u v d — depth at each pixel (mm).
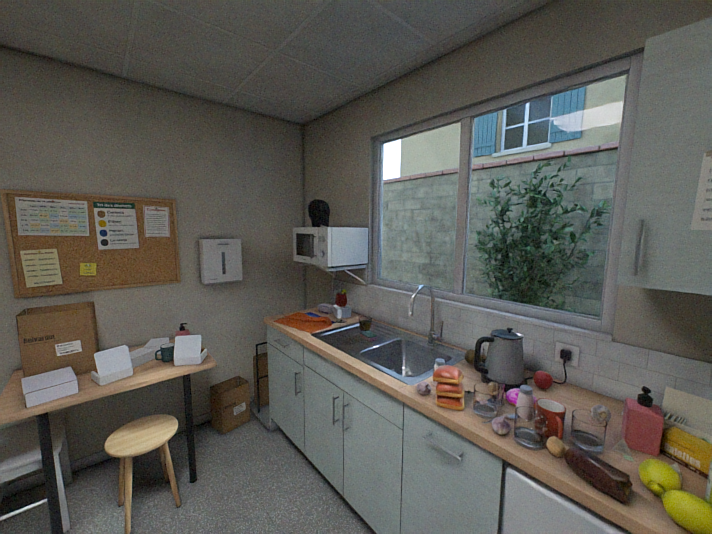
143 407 2159
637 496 748
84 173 1838
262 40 1522
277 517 1644
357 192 2252
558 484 804
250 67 1779
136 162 1996
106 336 1984
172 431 1659
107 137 1890
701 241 769
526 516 879
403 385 1270
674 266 809
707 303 986
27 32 1472
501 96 1456
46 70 1695
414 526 1246
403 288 2024
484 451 982
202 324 2360
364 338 1787
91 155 1851
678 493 680
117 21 1389
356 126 2206
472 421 1036
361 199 2224
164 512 1668
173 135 2114
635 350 1123
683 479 800
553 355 1331
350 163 2288
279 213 2685
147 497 1760
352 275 2165
